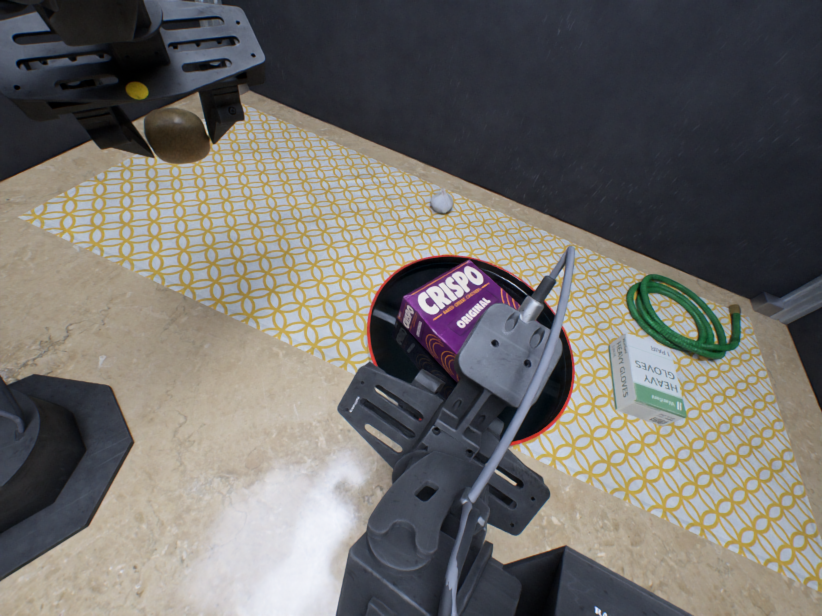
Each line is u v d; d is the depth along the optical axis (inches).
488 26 25.58
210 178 27.61
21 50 7.90
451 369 20.85
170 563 14.17
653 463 21.11
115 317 19.59
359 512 16.54
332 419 18.78
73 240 21.86
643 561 17.84
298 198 28.35
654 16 22.14
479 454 9.65
